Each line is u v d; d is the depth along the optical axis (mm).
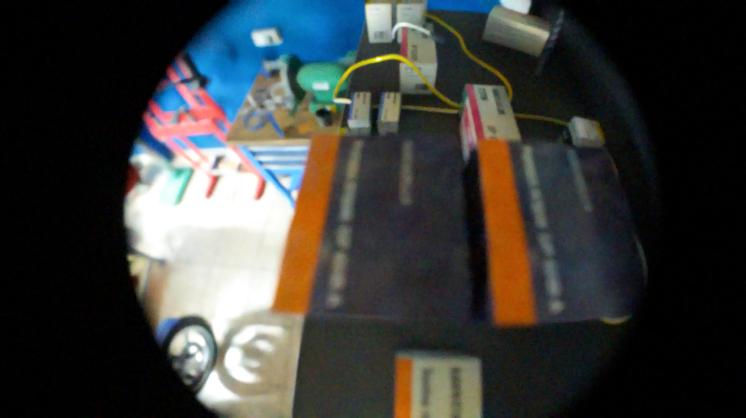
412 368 183
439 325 246
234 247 1852
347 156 194
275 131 1195
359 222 169
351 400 217
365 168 188
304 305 145
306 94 1310
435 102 385
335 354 236
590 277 148
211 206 2019
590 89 378
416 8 401
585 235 161
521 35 425
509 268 152
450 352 223
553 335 237
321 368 230
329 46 1292
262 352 1525
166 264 1792
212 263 1797
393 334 244
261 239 1878
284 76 1034
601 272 149
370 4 397
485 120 290
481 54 445
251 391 1414
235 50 1283
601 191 175
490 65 429
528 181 180
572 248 157
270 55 1334
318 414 212
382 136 201
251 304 1664
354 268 155
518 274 150
